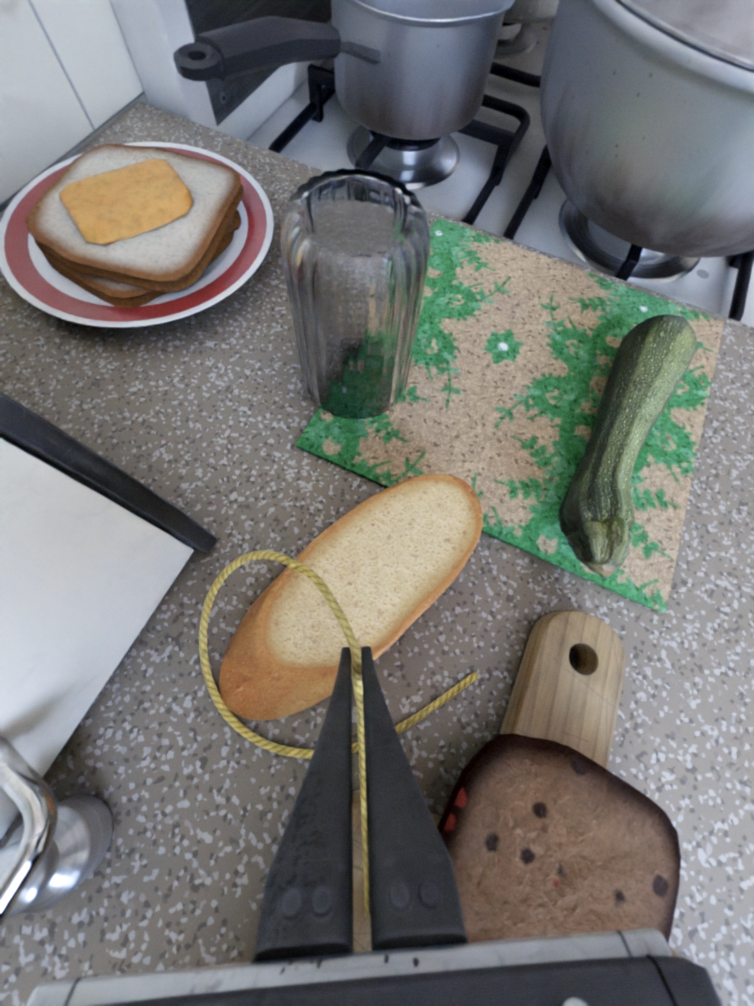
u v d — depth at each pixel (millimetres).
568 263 303
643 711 196
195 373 252
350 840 97
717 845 178
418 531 201
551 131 299
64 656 153
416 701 192
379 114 346
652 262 383
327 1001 69
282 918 82
